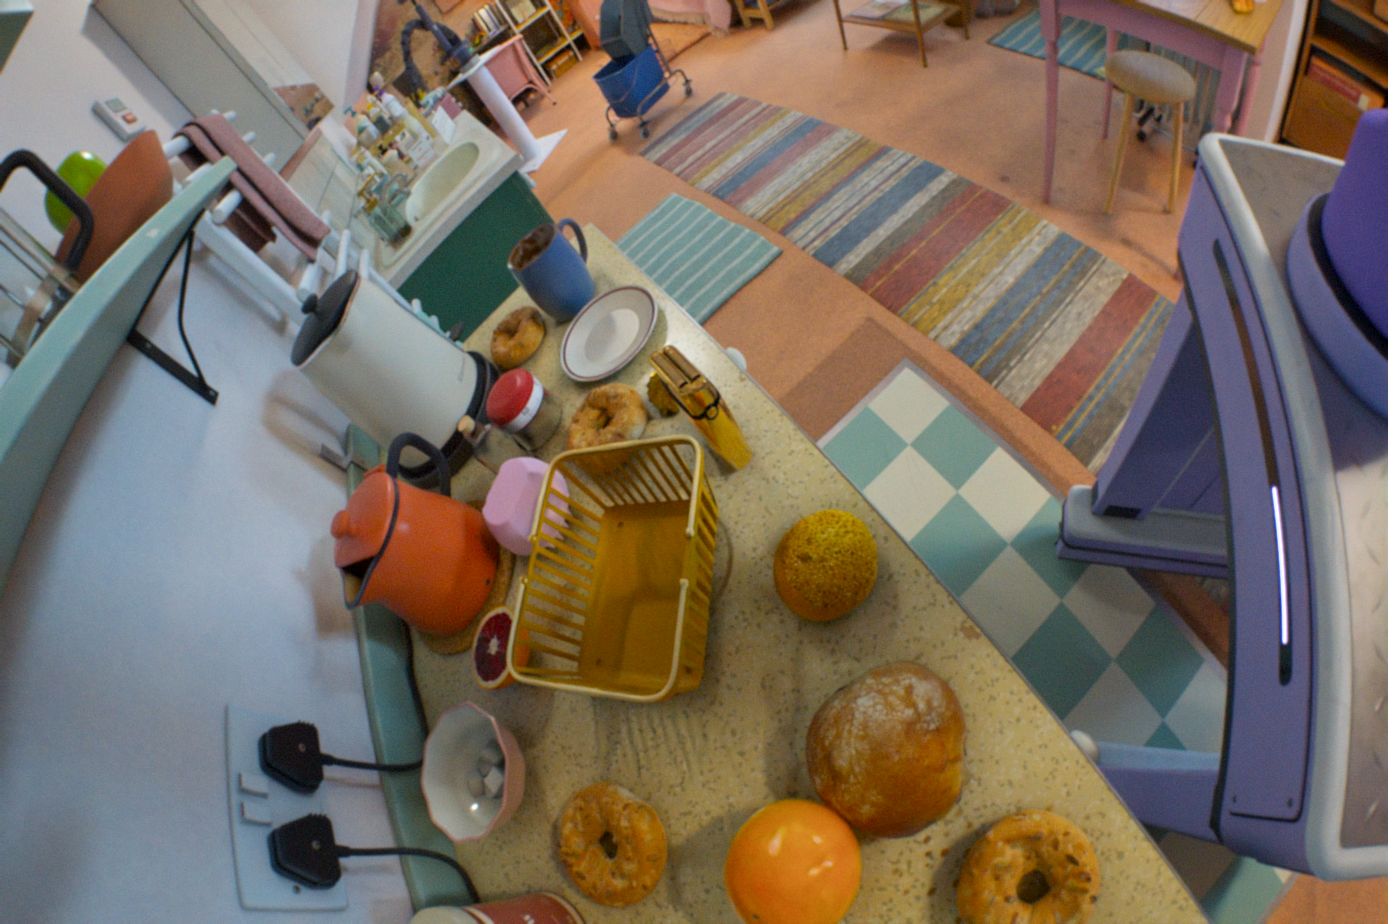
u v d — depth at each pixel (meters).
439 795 0.363
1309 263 0.180
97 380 0.263
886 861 0.259
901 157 1.797
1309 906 0.364
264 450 0.493
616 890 0.291
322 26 1.518
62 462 0.218
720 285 1.867
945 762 0.237
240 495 0.420
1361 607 0.128
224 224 0.620
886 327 1.495
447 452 0.585
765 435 0.434
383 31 3.467
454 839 0.327
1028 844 0.210
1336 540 0.151
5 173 0.115
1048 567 1.019
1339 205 0.145
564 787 0.368
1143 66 0.927
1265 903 0.440
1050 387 1.184
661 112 2.854
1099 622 0.913
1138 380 1.069
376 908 0.280
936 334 1.405
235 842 0.213
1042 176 1.478
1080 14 0.843
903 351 1.434
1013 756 0.255
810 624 0.350
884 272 1.583
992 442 1.205
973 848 0.232
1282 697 0.170
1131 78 0.928
